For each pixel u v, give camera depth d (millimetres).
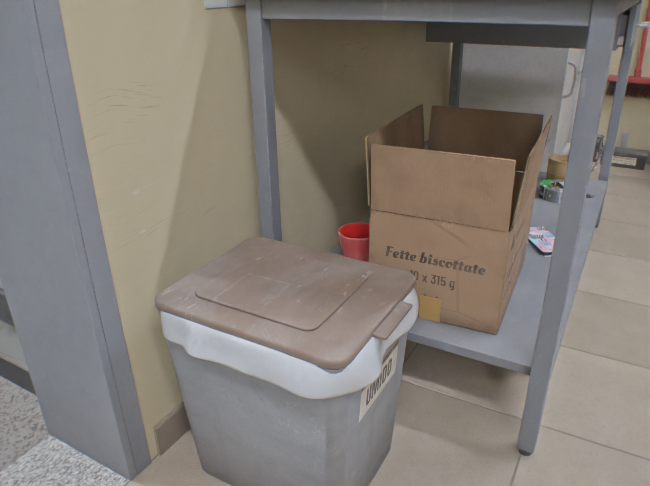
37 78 751
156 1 911
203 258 1154
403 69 1887
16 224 925
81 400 1051
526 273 1421
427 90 2135
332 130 1533
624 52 1884
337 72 1493
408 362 1417
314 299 915
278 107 1284
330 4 967
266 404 890
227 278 985
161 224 1027
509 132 1391
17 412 1261
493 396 1292
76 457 1137
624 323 1555
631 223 2199
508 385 1327
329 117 1503
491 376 1359
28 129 805
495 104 2294
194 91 1033
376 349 837
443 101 2333
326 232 1623
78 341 968
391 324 861
